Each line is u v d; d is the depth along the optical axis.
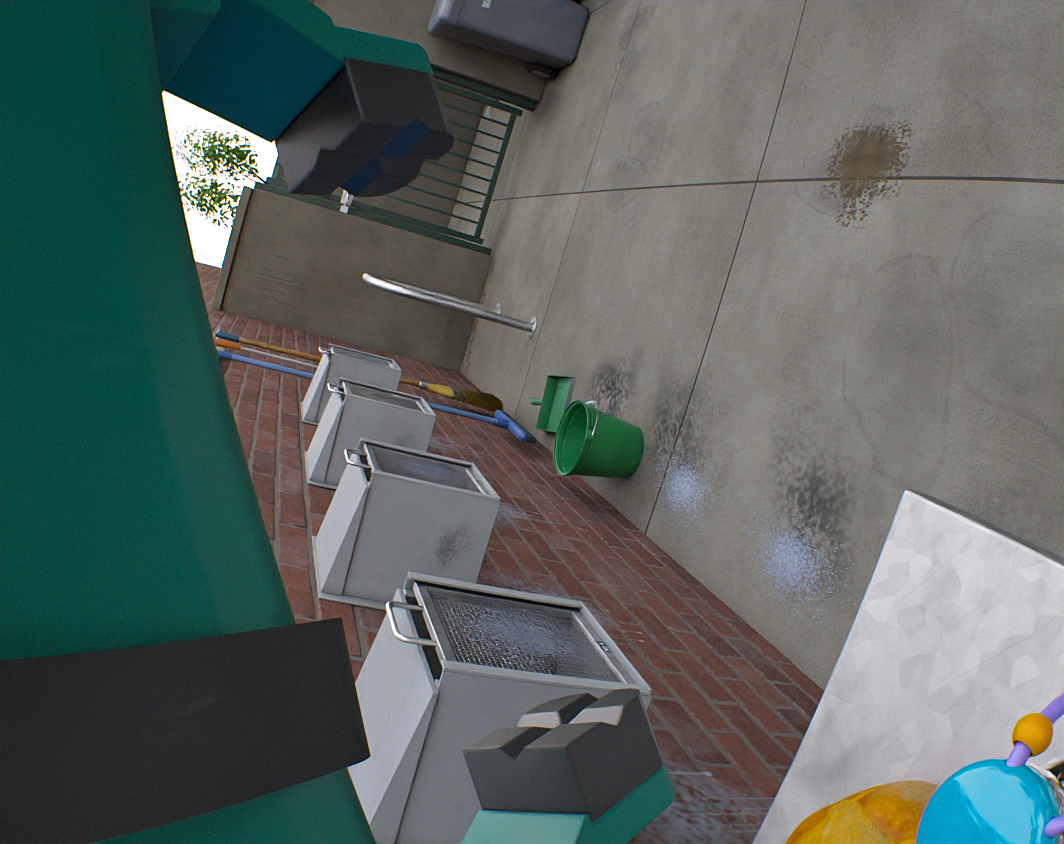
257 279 4.979
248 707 0.051
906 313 1.770
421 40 4.902
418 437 2.201
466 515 1.542
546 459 3.427
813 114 2.272
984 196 1.586
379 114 0.094
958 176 1.672
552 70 4.912
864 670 0.590
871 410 1.820
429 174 6.959
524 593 1.106
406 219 5.259
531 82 5.163
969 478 1.500
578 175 4.145
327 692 0.057
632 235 3.334
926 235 1.747
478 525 1.554
